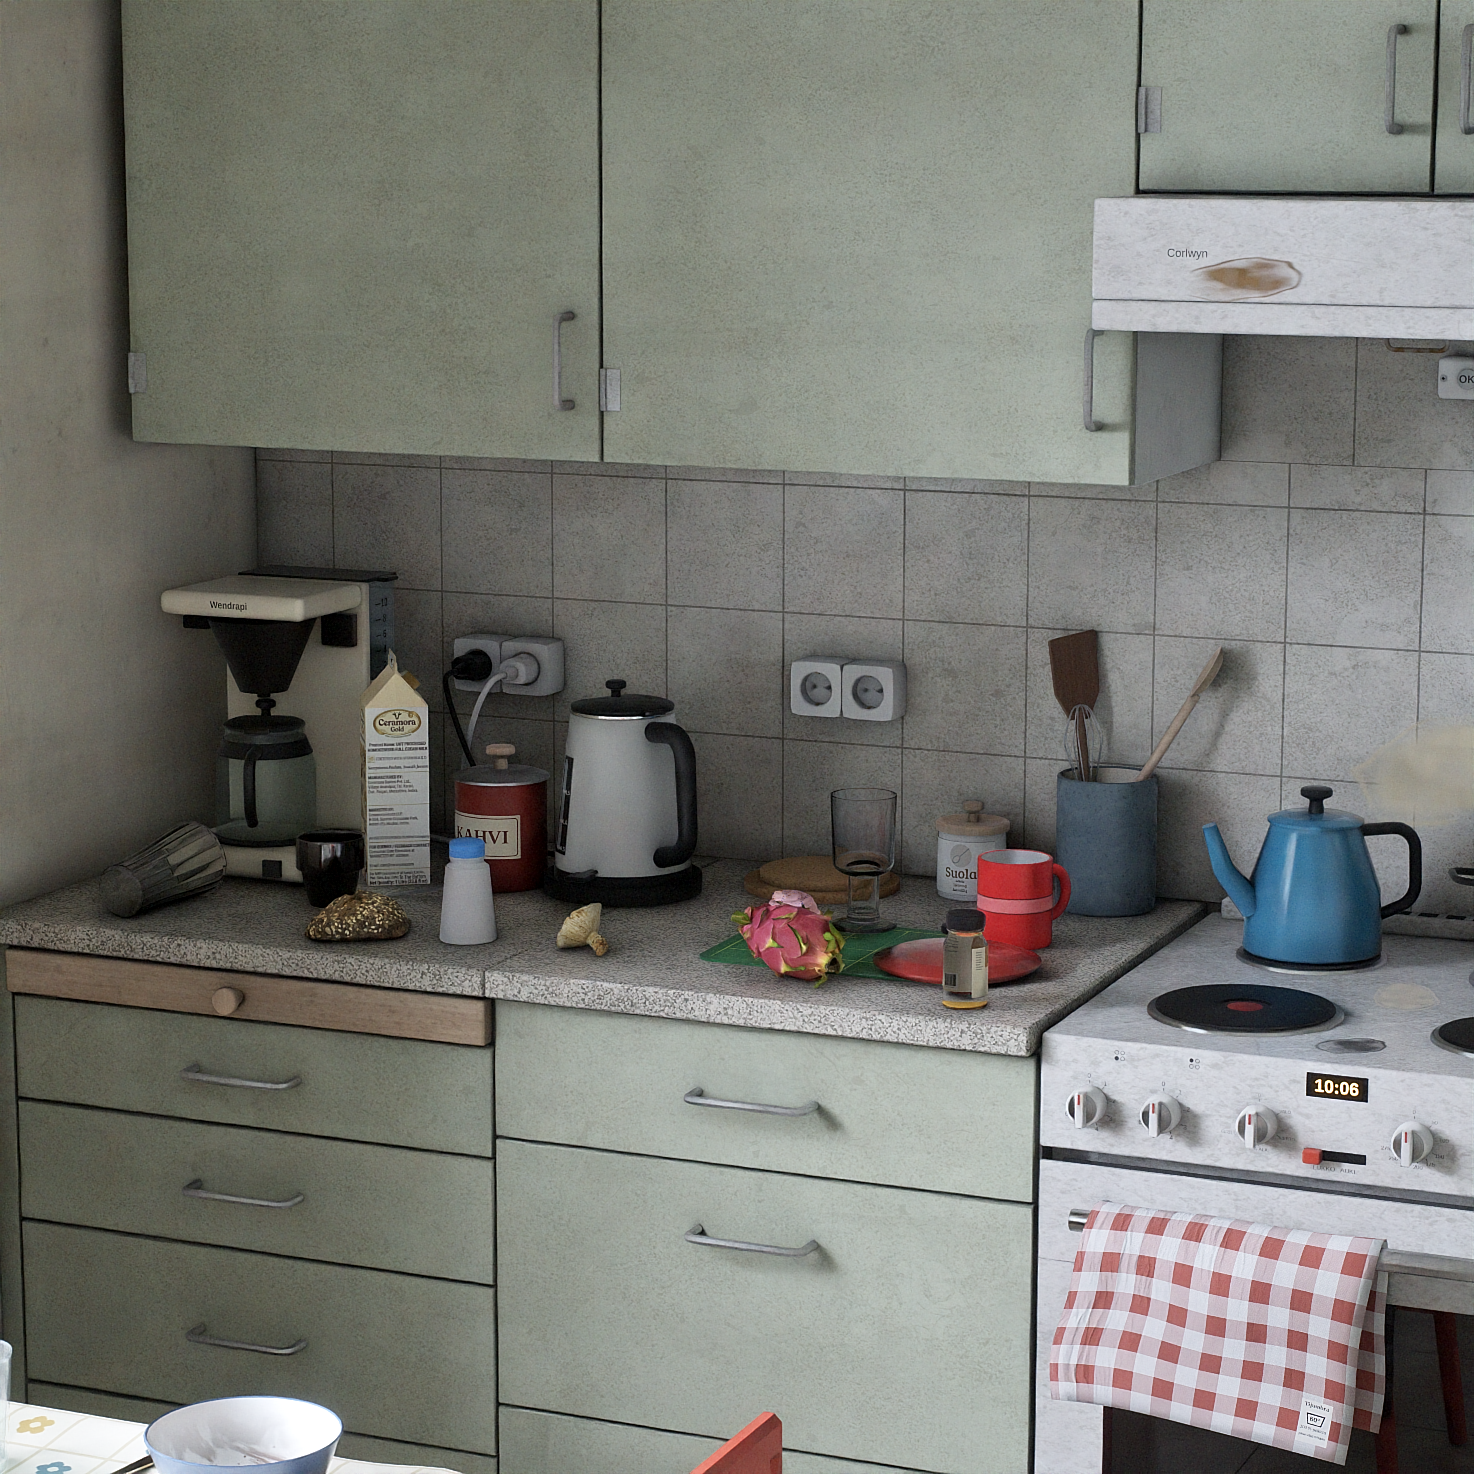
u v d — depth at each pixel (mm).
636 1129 3782
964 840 4117
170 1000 3969
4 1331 4150
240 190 4104
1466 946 3948
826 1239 3714
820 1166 3704
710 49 3851
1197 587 4068
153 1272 4055
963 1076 3625
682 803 4050
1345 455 3977
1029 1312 3636
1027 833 4195
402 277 4040
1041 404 3766
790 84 3821
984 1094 3619
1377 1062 3474
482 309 4006
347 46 4022
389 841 4200
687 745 4045
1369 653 4001
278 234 4094
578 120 3925
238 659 4208
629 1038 3768
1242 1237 3453
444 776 4490
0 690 4063
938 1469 3704
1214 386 3996
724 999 3695
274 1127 3960
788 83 3822
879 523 4208
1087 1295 3504
